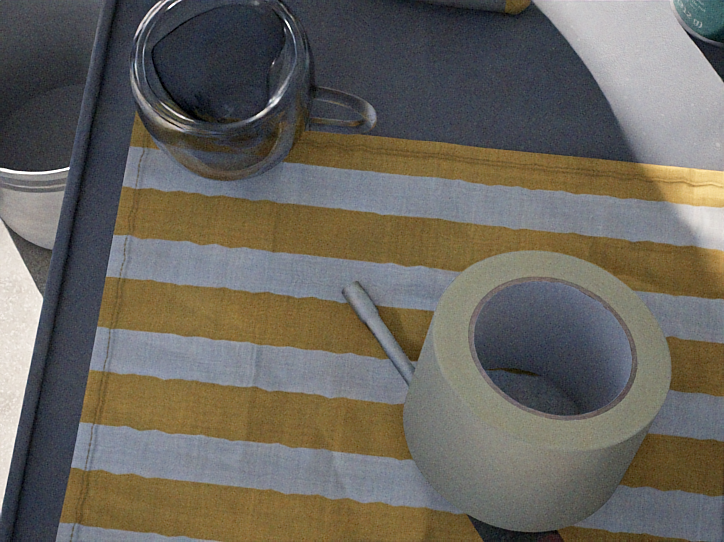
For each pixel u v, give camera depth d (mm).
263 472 857
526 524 803
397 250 902
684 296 892
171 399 872
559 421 761
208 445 863
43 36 1693
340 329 886
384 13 956
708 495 854
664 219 909
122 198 913
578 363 844
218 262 900
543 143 926
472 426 762
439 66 944
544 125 930
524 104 935
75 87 1785
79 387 875
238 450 862
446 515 850
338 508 851
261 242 904
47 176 1498
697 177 918
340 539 846
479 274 807
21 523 849
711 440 864
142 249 903
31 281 1709
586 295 811
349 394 873
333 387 874
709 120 932
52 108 1776
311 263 899
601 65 944
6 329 1690
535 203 912
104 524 848
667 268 898
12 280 1709
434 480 811
